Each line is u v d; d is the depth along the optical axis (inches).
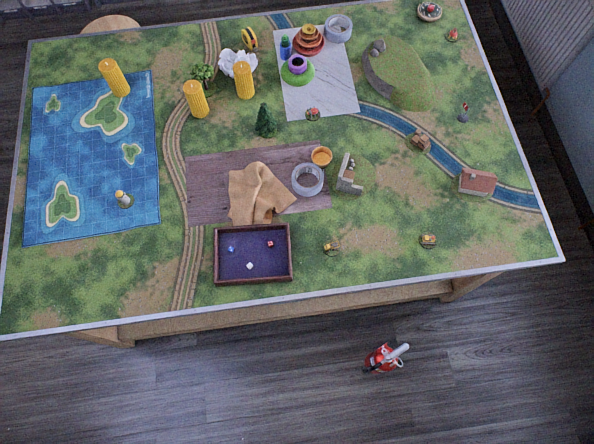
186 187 59.58
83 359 85.37
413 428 79.63
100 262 55.80
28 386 83.68
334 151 61.30
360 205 58.09
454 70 66.24
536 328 85.89
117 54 68.73
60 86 66.36
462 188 56.54
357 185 56.77
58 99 65.52
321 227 57.02
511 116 104.66
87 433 80.38
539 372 82.82
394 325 86.65
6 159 102.91
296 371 83.75
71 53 69.00
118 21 83.99
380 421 80.17
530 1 98.45
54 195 59.45
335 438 79.26
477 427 79.48
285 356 84.83
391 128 62.55
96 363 85.03
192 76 62.03
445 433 79.22
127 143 62.37
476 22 116.05
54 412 81.84
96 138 62.79
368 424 80.02
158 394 82.68
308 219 57.48
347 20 68.07
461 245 55.71
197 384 83.21
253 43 67.12
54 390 83.31
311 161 60.73
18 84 111.24
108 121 63.85
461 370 83.23
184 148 61.97
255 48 68.33
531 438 78.64
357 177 59.49
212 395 82.42
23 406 82.35
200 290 54.17
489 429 79.32
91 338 70.81
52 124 63.85
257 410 81.28
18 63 113.85
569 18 87.13
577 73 89.79
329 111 63.82
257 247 55.76
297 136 62.36
